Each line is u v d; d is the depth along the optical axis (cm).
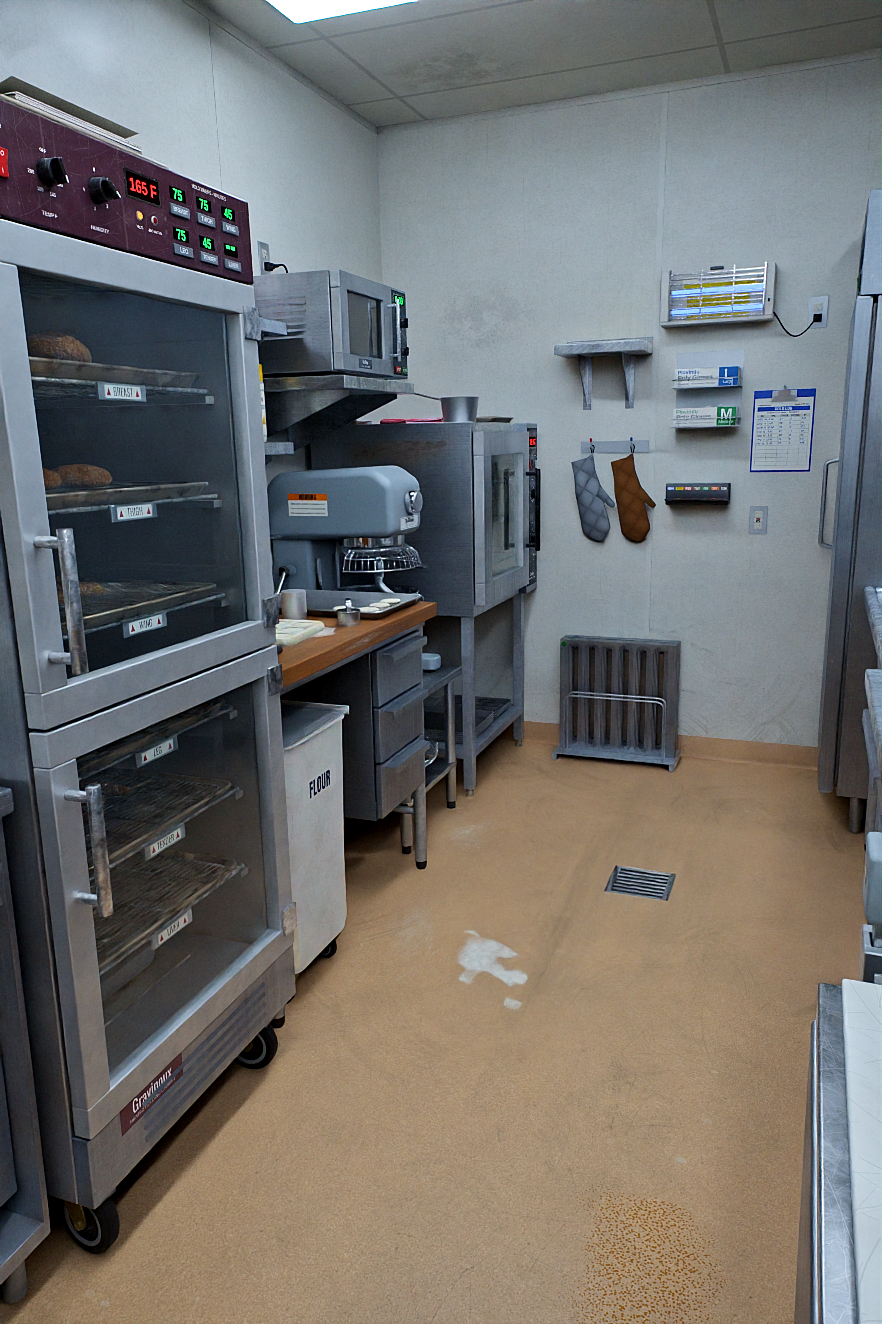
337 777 249.0
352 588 351.2
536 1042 226.9
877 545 313.7
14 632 140.1
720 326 382.3
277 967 211.5
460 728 395.7
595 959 262.1
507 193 400.1
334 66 347.6
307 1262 168.6
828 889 300.3
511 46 333.1
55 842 145.9
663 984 249.8
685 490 392.4
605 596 422.6
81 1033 153.4
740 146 366.5
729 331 381.5
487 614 444.3
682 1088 210.5
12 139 130.2
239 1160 192.3
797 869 314.2
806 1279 69.1
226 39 311.1
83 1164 159.0
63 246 139.4
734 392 385.4
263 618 195.7
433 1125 200.5
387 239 422.3
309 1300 161.4
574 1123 200.4
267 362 308.1
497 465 406.2
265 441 300.5
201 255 168.9
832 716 330.6
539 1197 181.5
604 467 410.4
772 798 375.3
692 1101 206.5
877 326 300.3
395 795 287.1
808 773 402.2
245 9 302.4
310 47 331.0
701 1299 160.5
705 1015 236.4
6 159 128.6
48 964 151.9
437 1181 185.7
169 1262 169.5
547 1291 162.1
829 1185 65.8
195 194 167.0
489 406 422.4
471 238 409.3
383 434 358.1
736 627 405.5
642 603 417.4
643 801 374.3
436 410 431.4
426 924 282.5
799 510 386.8
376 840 342.3
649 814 361.4
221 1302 161.6
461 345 420.9
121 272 150.9
